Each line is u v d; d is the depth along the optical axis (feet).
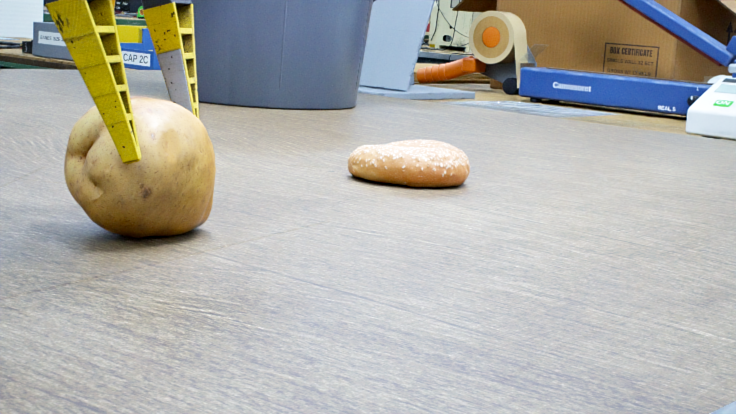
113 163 1.922
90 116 1.991
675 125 6.126
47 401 1.213
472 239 2.245
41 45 8.127
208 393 1.272
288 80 4.634
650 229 2.493
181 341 1.455
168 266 1.850
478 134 4.220
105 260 1.860
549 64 7.836
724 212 2.799
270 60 4.599
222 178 2.784
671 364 1.503
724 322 1.740
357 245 2.114
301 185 2.761
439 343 1.525
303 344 1.479
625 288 1.919
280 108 4.657
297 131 3.906
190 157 1.991
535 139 4.184
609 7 7.528
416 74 8.315
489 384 1.370
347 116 4.557
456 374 1.400
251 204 2.459
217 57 4.622
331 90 4.747
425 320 1.634
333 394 1.297
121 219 1.958
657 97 6.542
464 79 8.596
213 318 1.569
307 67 4.650
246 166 3.010
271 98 4.636
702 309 1.811
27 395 1.227
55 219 2.158
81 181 1.965
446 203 2.647
